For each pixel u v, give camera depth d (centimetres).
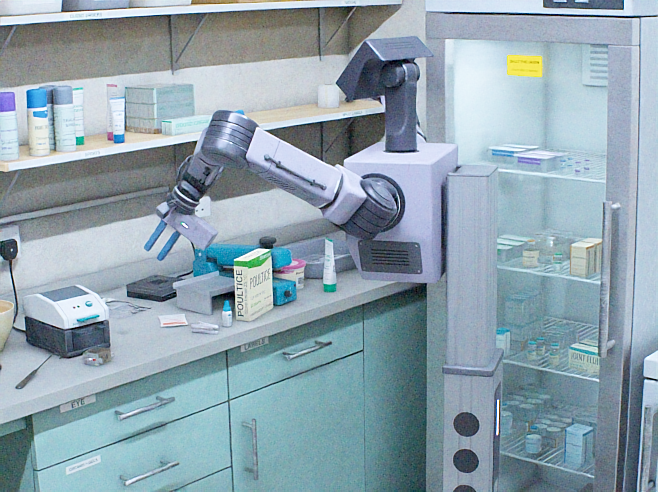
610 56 271.8
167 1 312.4
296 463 323.7
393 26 391.7
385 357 348.3
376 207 235.6
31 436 255.3
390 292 340.1
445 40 302.2
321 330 324.4
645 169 280.5
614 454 290.5
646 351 294.5
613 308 283.7
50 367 269.4
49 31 311.7
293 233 394.5
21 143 310.0
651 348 296.6
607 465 292.4
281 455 318.5
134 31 334.1
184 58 350.0
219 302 322.8
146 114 325.8
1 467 266.4
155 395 280.7
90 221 331.5
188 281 321.2
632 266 281.6
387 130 257.6
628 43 268.0
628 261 279.5
